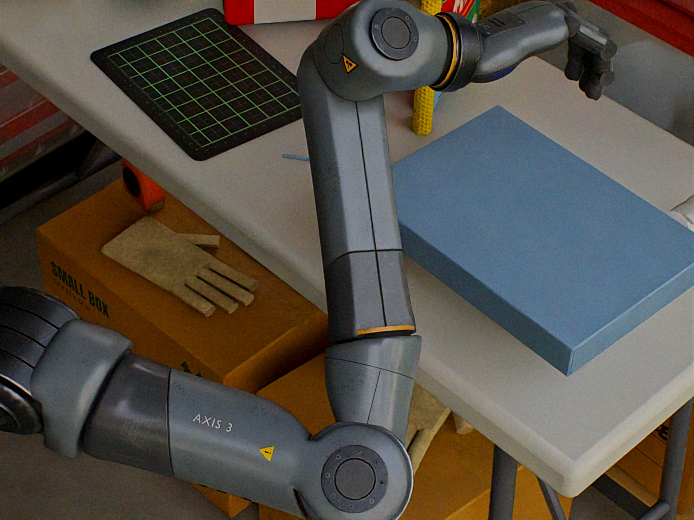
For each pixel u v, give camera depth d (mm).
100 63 1703
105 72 1691
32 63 1710
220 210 1537
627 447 1344
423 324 1415
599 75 1276
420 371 1393
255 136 1613
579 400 1350
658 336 1412
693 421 1907
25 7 1788
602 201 1385
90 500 2165
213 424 1158
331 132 1199
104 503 2162
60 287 2171
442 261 1334
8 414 1163
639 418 1340
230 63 1710
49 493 2172
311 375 1940
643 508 2043
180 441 1157
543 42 1222
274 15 1762
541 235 1349
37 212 2622
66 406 1149
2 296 1189
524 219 1364
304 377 1937
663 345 1403
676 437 1783
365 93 1185
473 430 1878
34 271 2512
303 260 1477
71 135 2623
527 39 1217
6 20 1767
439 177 1405
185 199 1580
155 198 2154
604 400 1351
